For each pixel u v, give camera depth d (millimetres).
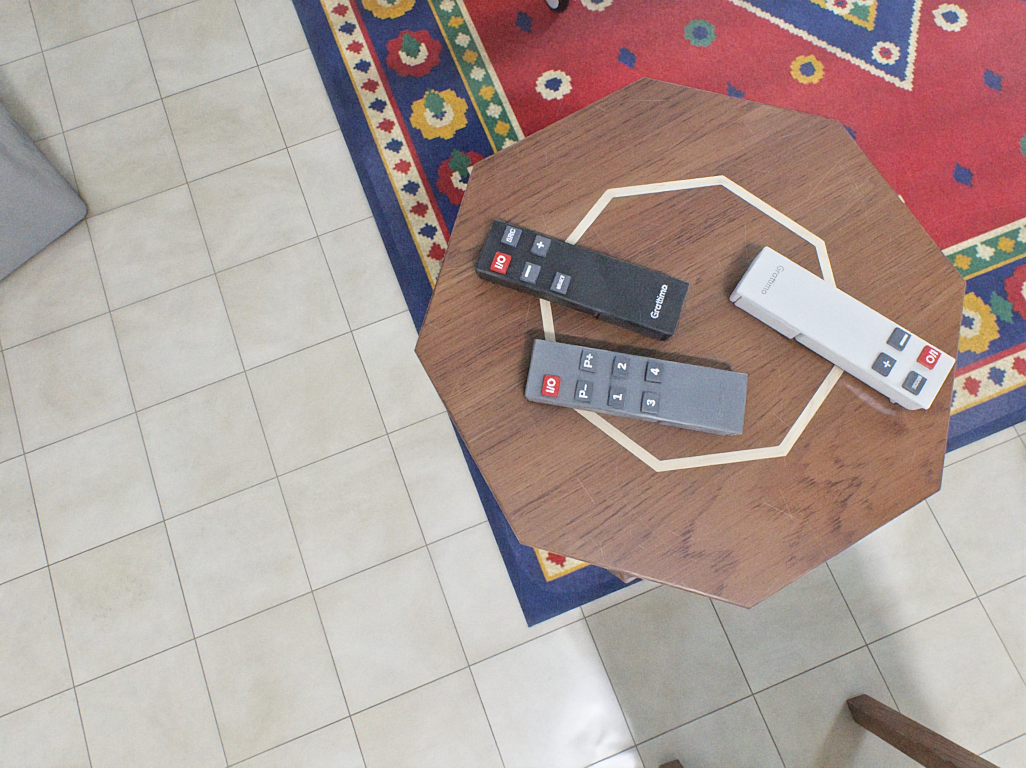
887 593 869
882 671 847
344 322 973
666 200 479
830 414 439
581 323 458
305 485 918
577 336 455
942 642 854
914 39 1063
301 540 900
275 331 972
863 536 421
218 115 1061
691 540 422
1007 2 1076
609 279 440
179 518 910
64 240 1014
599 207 478
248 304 983
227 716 849
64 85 1080
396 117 1047
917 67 1051
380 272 991
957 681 843
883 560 879
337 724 845
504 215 478
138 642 873
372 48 1079
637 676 851
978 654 850
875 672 847
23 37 1104
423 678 856
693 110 496
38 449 937
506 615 872
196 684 859
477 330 458
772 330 454
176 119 1061
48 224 967
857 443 434
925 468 430
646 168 485
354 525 903
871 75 1049
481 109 1048
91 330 978
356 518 906
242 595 884
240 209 1020
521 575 878
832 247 467
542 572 879
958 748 655
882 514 423
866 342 426
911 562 878
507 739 837
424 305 971
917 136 1022
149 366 963
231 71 1080
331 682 857
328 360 960
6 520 914
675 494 429
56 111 1068
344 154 1040
